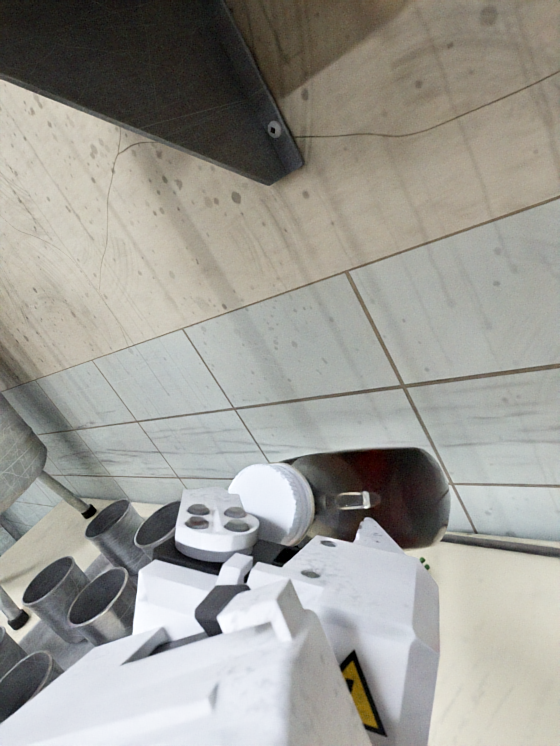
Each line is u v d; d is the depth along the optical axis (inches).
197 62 11.03
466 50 9.39
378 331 14.32
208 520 5.06
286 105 11.89
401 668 3.65
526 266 11.08
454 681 13.06
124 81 9.64
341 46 10.50
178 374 21.36
